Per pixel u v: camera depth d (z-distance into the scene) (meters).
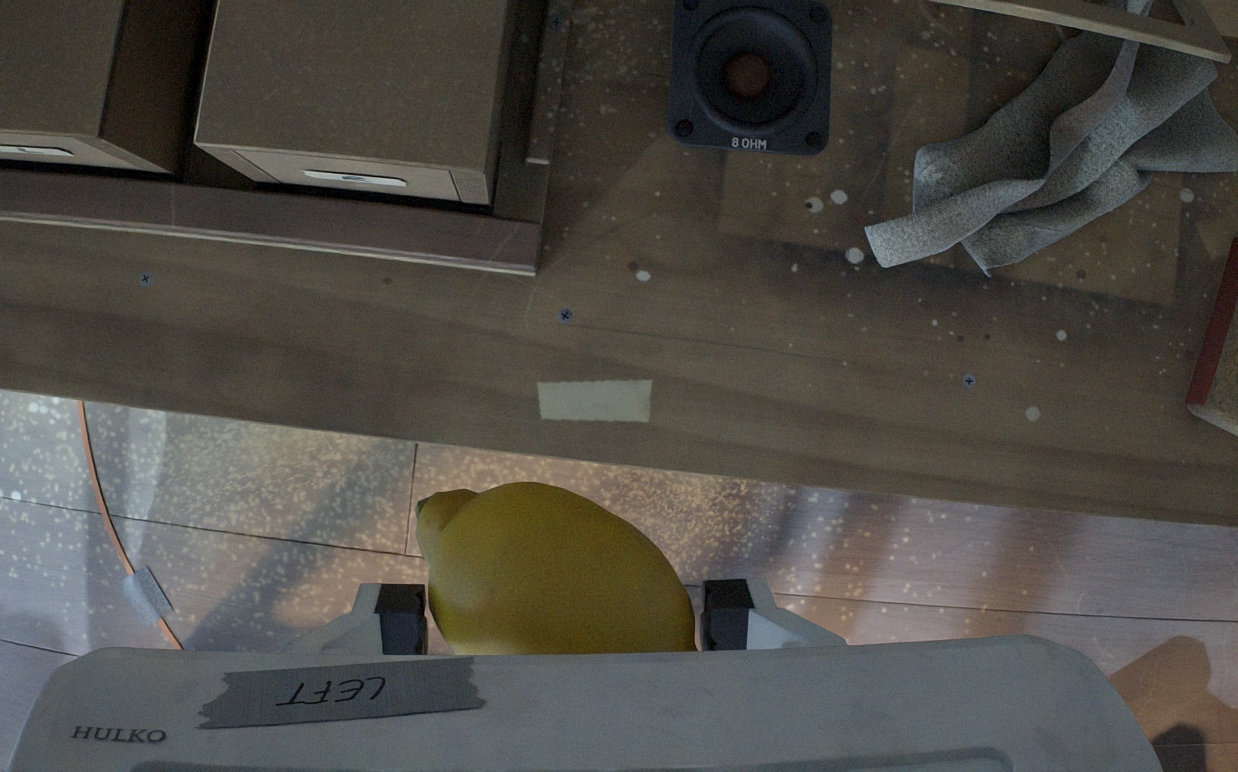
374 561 1.374
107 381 0.485
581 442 0.509
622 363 0.509
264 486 1.354
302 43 0.366
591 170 0.503
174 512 1.344
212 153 0.383
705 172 0.509
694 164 0.508
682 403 0.513
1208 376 0.525
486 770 0.177
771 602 0.250
